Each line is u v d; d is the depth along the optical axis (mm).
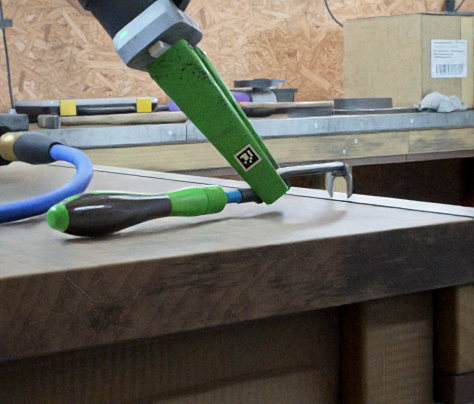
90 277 517
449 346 672
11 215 679
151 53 672
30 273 501
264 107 2488
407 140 2672
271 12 3207
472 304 671
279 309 582
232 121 696
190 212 664
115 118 2309
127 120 2320
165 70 686
